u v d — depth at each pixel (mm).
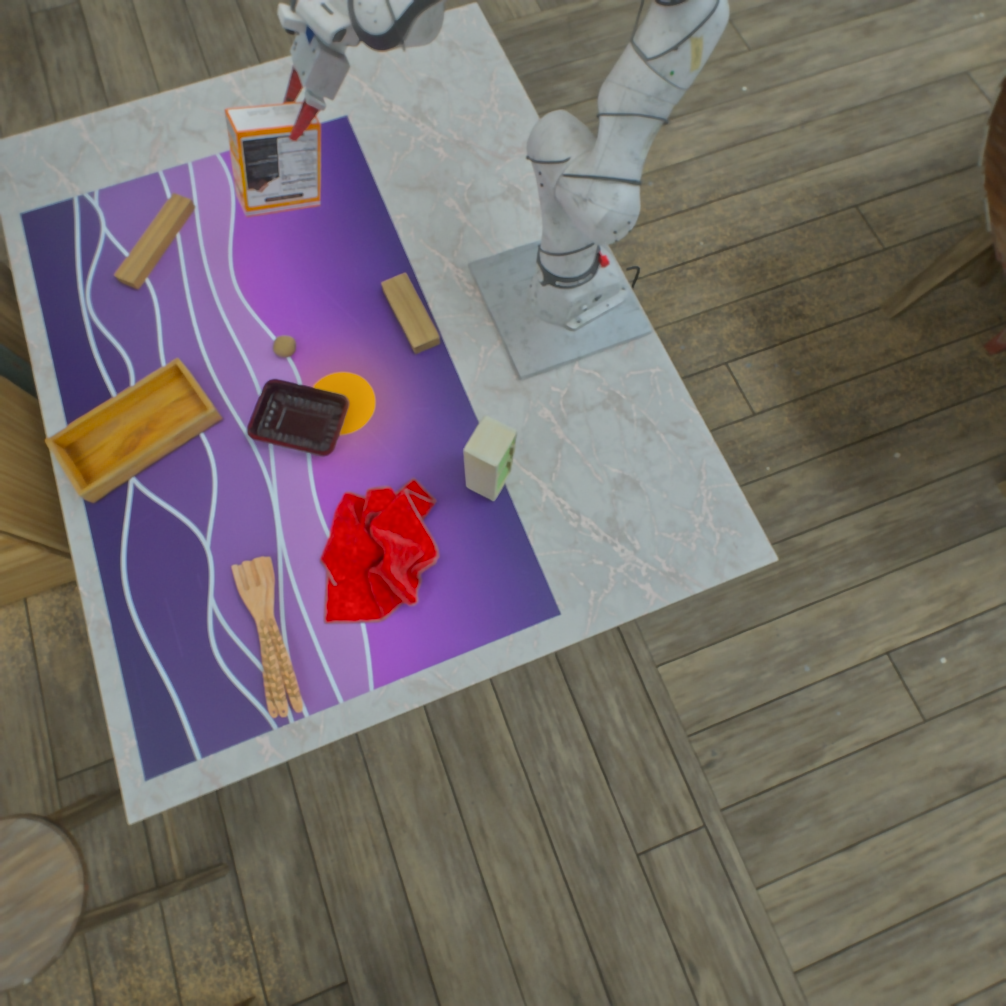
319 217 1470
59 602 2021
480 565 1230
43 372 1356
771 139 2557
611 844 1815
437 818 1835
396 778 1867
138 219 1470
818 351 2276
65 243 1451
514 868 1797
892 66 2667
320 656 1181
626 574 1225
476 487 1240
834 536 2076
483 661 1178
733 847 1812
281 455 1298
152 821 1835
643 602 1209
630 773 1869
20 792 1859
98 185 1500
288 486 1278
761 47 2707
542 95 2626
